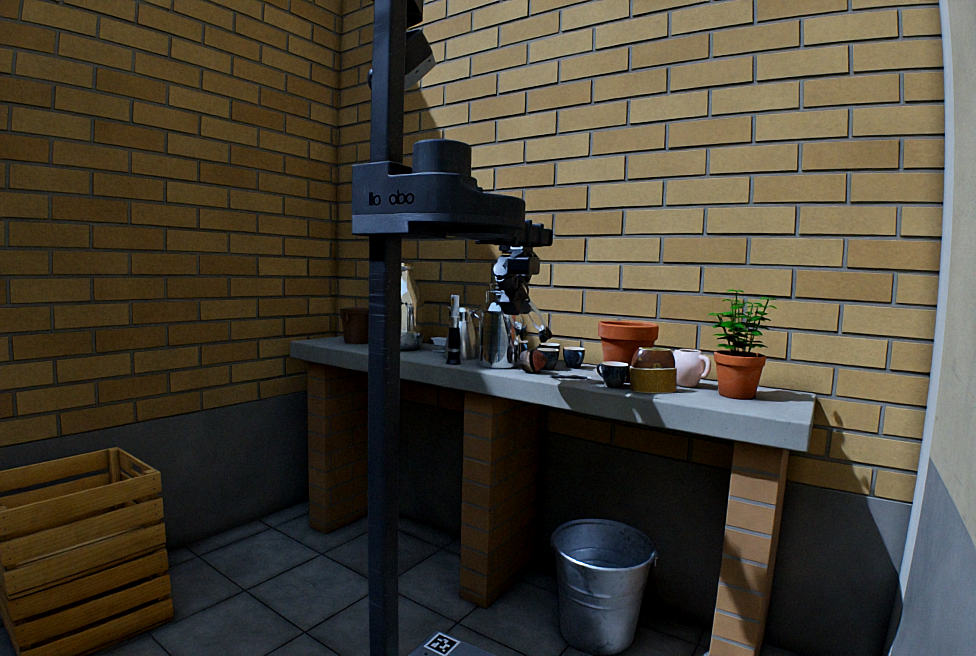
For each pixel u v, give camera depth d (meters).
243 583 1.589
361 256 2.165
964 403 0.808
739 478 1.113
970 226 0.842
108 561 1.223
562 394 1.300
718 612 1.150
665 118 1.442
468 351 1.631
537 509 1.754
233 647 1.296
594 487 1.636
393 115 0.757
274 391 2.053
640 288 1.515
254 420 1.988
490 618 1.490
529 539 1.723
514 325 1.396
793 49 1.246
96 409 1.517
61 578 1.135
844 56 1.179
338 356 1.770
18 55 1.242
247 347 1.943
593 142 1.569
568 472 1.684
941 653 0.690
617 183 1.537
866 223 1.186
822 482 1.273
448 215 0.708
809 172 1.252
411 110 1.964
